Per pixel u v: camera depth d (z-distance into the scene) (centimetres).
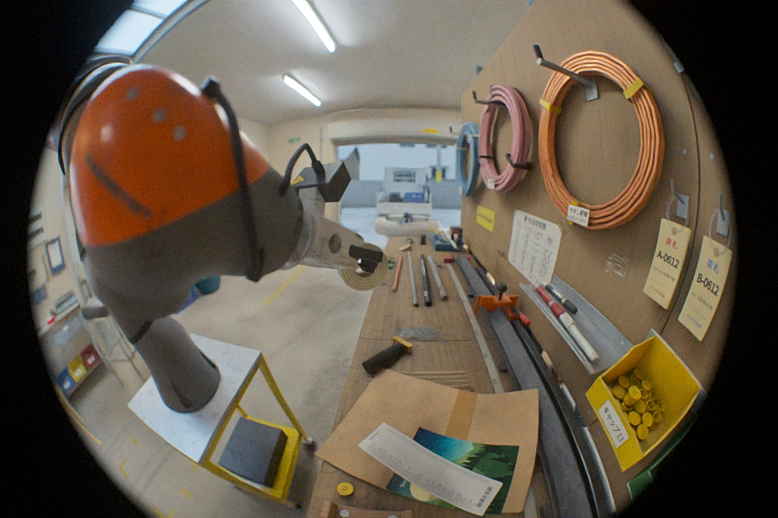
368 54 167.0
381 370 49.9
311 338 179.1
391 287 93.4
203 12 41.8
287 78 193.7
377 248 36.7
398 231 179.7
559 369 38.6
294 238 17.2
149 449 36.0
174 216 7.0
